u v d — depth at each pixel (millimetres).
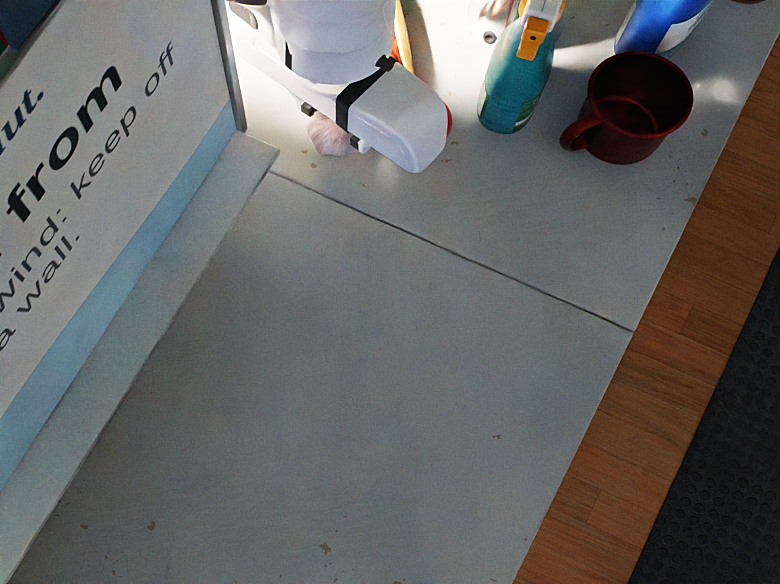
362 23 745
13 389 694
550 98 1021
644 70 971
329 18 723
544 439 921
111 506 889
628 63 962
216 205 846
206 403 918
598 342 949
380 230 973
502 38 930
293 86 903
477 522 897
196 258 832
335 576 879
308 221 973
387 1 751
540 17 794
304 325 943
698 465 1799
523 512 901
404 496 901
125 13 572
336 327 944
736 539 1764
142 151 696
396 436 916
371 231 972
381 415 921
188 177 811
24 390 714
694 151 1011
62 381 777
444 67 1027
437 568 884
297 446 910
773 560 1756
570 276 967
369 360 936
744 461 1805
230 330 939
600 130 953
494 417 925
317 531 889
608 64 948
